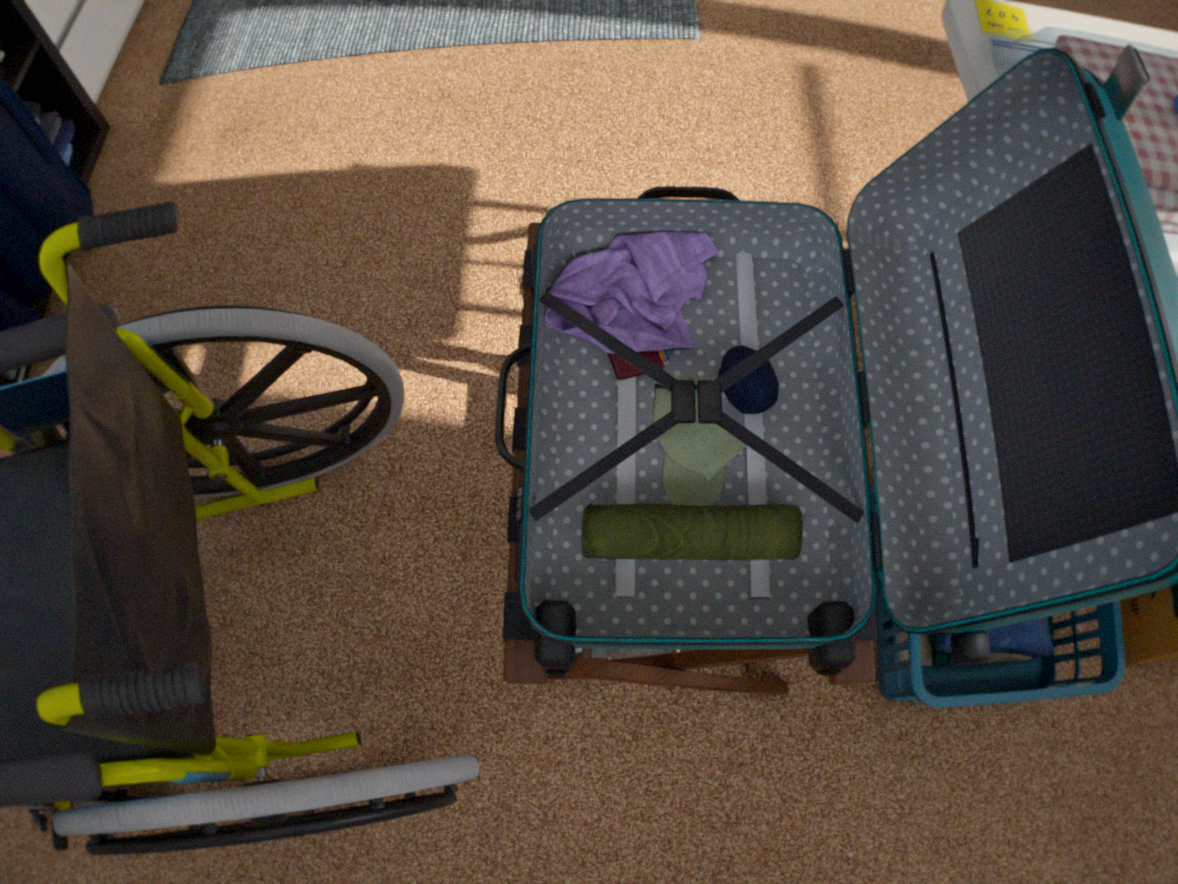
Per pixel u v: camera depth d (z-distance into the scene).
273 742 1.134
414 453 1.554
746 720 1.369
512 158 1.786
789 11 1.937
